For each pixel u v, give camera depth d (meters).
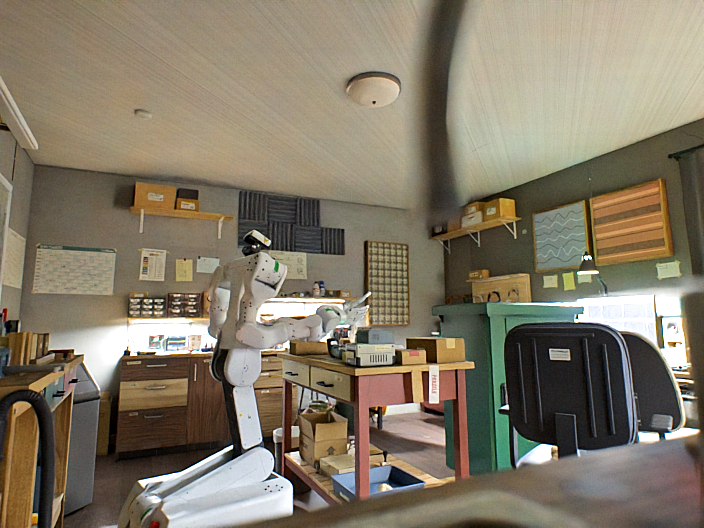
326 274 4.999
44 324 3.808
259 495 1.737
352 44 2.286
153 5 1.997
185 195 4.252
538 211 4.406
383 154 3.782
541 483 0.443
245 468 1.855
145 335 4.131
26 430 1.515
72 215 4.005
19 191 3.521
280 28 2.158
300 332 1.902
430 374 1.915
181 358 3.683
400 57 2.401
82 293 3.958
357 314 2.087
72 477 2.488
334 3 1.992
